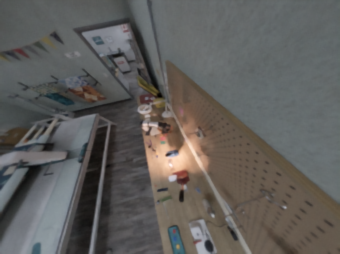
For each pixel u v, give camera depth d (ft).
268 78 0.420
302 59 0.311
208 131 1.115
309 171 0.414
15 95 6.670
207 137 1.227
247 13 0.398
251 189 0.755
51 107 8.488
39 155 3.154
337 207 0.358
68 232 2.737
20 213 3.076
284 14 0.309
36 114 8.938
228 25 0.491
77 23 4.436
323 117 0.318
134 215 4.321
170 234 2.216
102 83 7.794
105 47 16.882
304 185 0.409
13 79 6.001
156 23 1.571
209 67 0.761
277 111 0.438
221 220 2.257
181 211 2.448
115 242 3.864
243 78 0.529
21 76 5.949
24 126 7.873
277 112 0.439
